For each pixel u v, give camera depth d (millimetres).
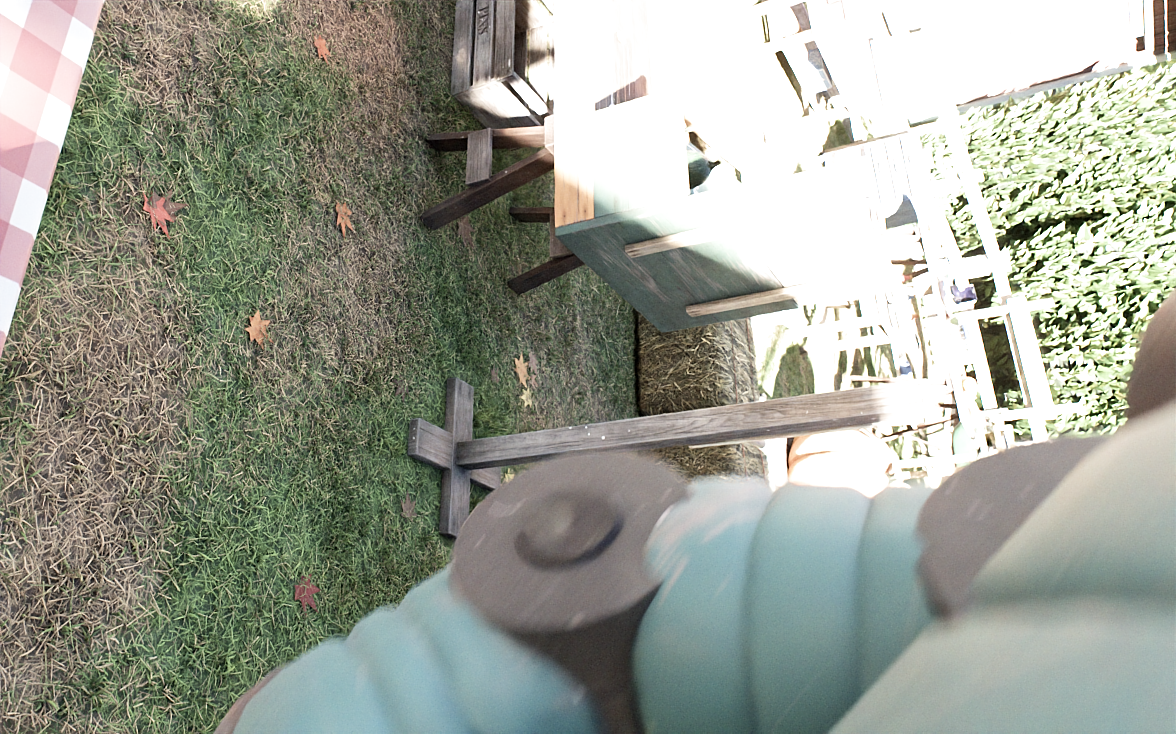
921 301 12814
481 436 2639
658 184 2221
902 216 8229
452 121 2932
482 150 2616
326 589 2012
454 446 2496
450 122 2919
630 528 53
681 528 51
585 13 2583
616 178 2291
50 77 598
